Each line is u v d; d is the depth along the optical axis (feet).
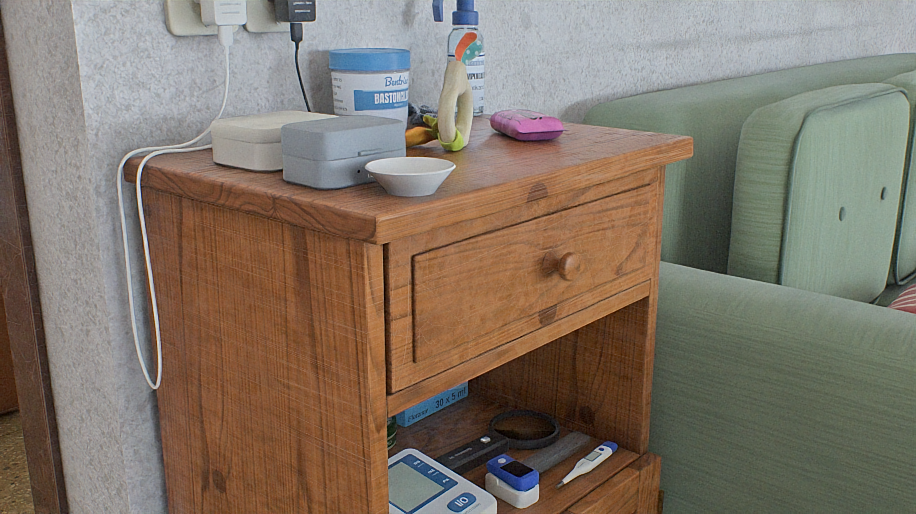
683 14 5.510
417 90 3.924
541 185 2.642
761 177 4.012
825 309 3.520
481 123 3.612
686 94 4.729
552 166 2.749
